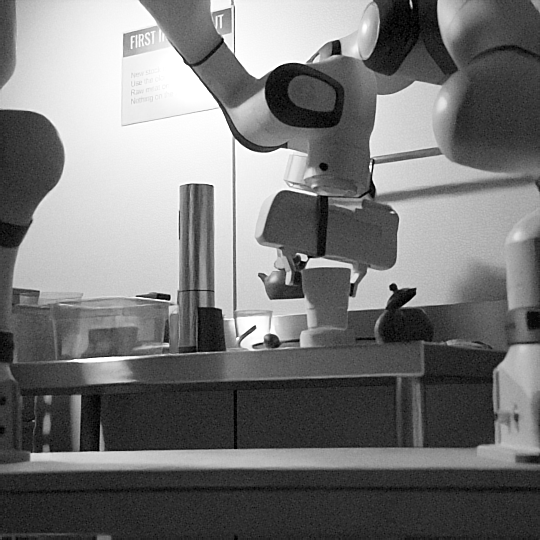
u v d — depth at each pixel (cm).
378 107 203.3
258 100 139.8
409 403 128.1
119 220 232.4
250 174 216.3
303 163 178.9
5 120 115.0
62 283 238.1
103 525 91.9
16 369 156.8
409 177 197.7
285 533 88.5
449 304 186.5
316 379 134.5
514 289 104.3
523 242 103.5
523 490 85.2
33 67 252.9
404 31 130.2
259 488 91.0
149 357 144.8
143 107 233.3
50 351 177.7
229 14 224.9
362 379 138.9
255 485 89.5
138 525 91.2
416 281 193.8
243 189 216.7
